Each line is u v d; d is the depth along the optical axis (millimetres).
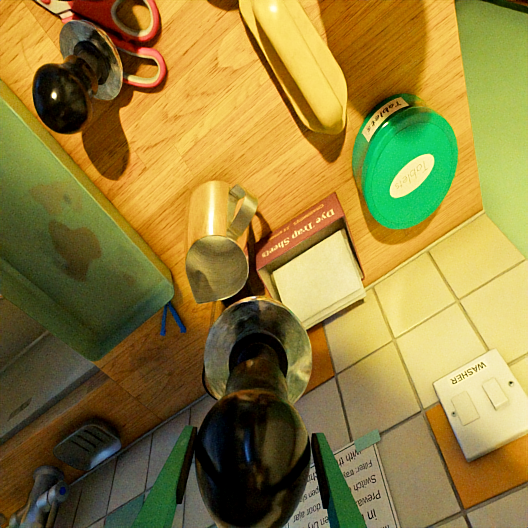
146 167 448
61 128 322
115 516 657
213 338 195
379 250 571
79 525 699
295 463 133
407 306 545
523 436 380
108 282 523
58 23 359
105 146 427
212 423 137
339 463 473
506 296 468
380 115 431
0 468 720
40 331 889
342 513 115
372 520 415
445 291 522
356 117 453
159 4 363
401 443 445
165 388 668
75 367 705
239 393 141
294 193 497
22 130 401
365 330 565
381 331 548
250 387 145
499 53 765
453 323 489
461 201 544
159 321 581
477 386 419
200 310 582
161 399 683
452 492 388
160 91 405
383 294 582
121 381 641
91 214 465
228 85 412
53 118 314
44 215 456
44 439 693
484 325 464
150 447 704
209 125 432
